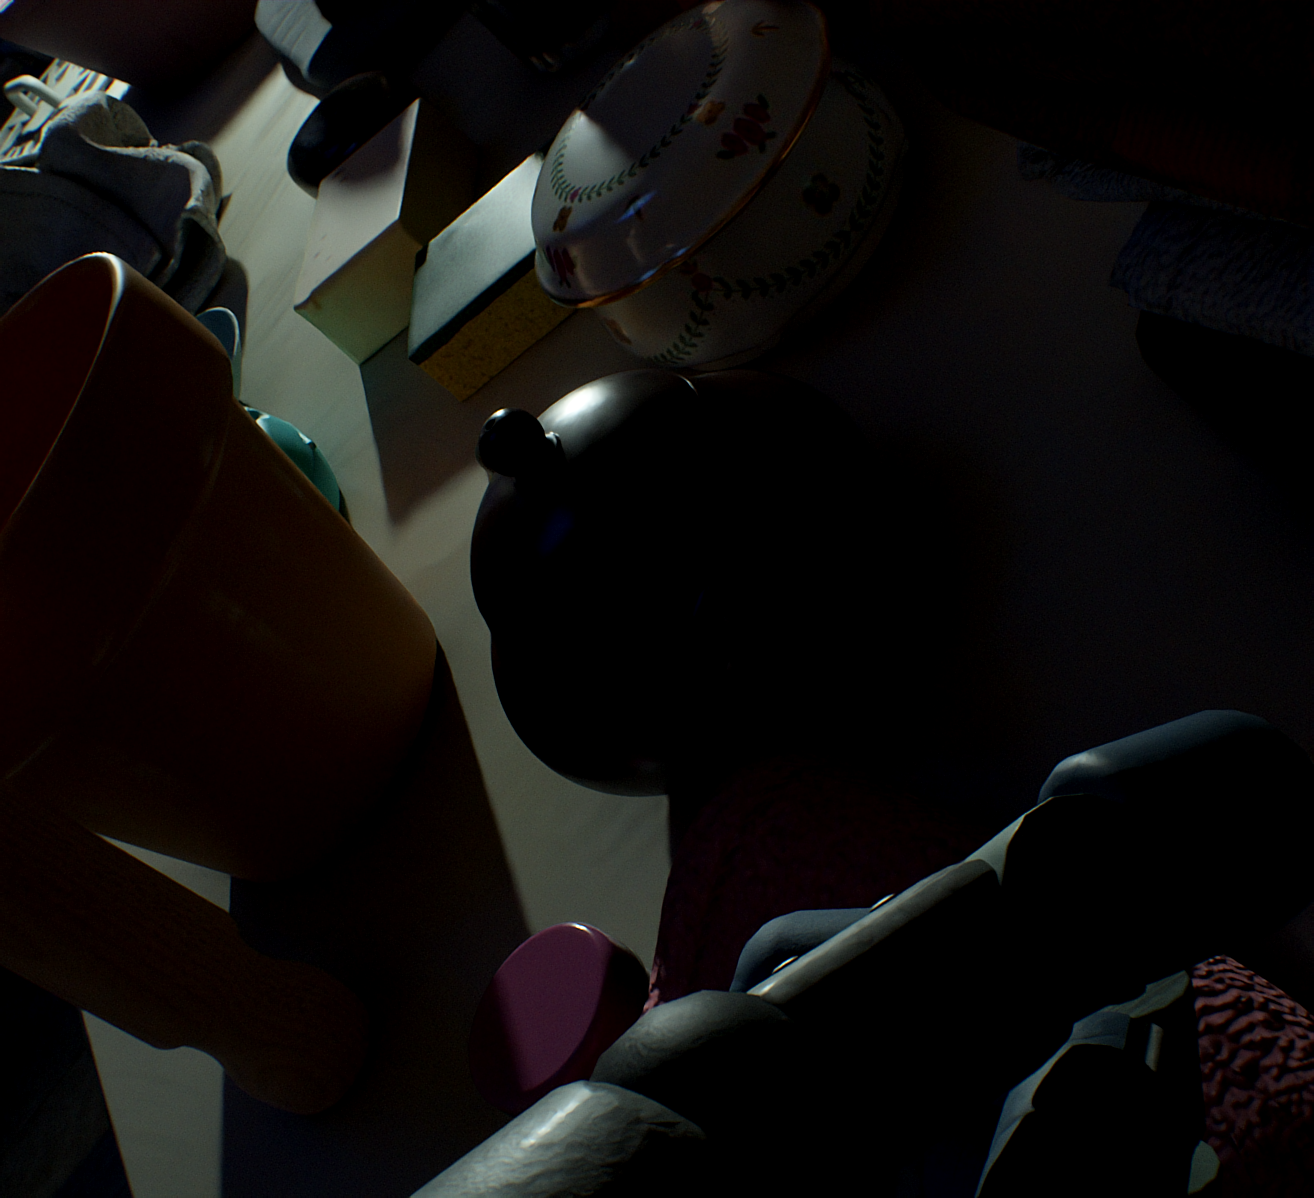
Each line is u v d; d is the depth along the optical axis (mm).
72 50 1202
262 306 783
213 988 424
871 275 483
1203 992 267
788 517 380
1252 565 344
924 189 487
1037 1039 127
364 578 505
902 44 315
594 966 374
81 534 427
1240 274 301
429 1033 440
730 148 459
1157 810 134
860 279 485
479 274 587
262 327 770
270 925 516
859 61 547
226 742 472
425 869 478
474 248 600
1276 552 342
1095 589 370
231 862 507
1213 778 137
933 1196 170
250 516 470
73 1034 2548
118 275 464
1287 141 241
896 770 381
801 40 472
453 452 590
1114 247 421
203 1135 483
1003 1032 125
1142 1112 131
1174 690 342
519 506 393
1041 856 131
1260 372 332
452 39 802
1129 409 390
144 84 1246
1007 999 126
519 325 587
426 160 672
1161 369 379
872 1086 120
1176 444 375
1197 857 134
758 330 482
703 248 469
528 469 391
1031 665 371
